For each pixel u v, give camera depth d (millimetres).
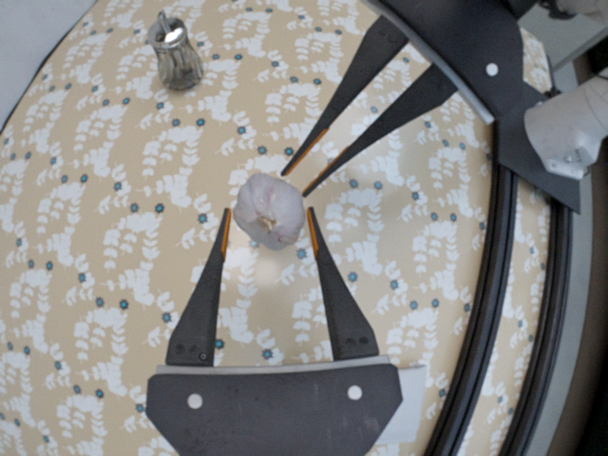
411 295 400
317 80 448
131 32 423
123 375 322
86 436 291
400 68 481
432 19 98
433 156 451
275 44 453
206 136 403
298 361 361
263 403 87
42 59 387
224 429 78
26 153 355
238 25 452
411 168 440
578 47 1166
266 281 376
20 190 343
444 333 396
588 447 1022
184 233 373
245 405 86
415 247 415
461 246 427
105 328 331
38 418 281
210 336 113
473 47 98
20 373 290
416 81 119
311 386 93
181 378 91
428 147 453
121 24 424
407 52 494
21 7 276
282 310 372
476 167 462
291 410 86
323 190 411
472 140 473
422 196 433
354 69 127
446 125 470
